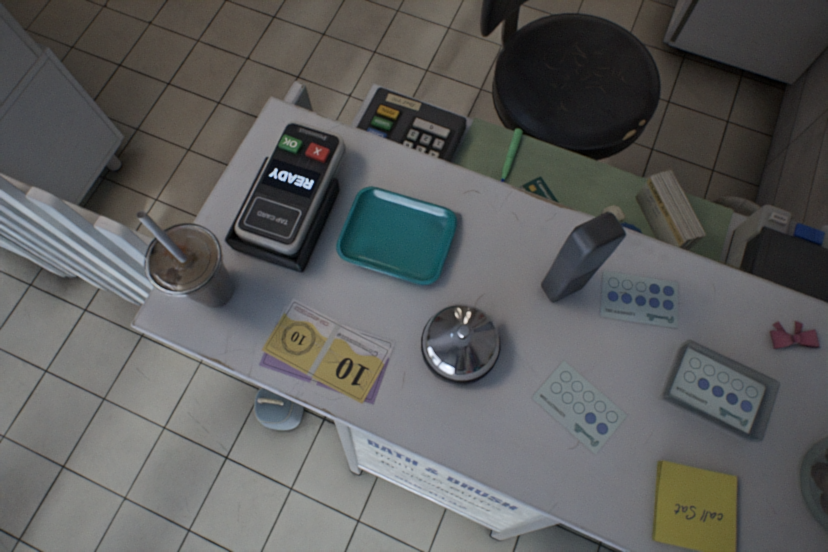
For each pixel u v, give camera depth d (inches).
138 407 67.27
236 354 25.52
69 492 64.27
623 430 24.24
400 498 63.62
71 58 84.01
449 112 41.09
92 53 84.25
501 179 40.42
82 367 68.91
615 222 20.65
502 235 27.25
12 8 87.23
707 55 79.49
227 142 78.97
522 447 24.06
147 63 83.54
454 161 41.31
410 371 25.17
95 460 65.36
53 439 66.19
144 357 69.22
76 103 65.08
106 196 76.46
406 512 63.14
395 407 24.67
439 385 24.96
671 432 24.18
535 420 24.42
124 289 57.90
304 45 84.24
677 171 76.61
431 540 62.18
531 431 24.27
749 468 23.67
